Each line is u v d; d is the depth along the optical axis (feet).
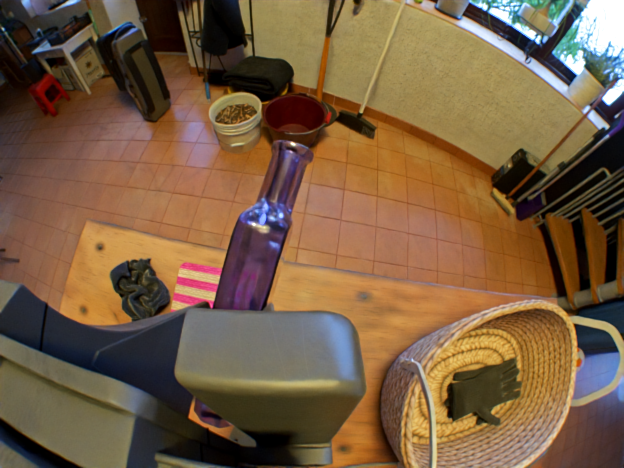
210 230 4.431
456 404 1.286
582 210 4.039
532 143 4.091
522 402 1.271
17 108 5.705
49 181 4.509
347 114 5.288
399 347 1.548
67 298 1.411
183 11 4.024
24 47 4.540
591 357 3.906
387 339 1.564
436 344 1.054
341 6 3.008
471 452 1.047
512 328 1.502
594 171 3.251
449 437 1.271
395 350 1.540
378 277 1.713
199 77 6.049
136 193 4.574
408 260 4.539
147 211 4.453
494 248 4.817
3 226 3.859
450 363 1.485
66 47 3.955
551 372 1.178
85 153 4.881
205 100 5.658
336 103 5.779
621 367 0.667
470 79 3.739
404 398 0.976
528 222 5.229
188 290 1.564
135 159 4.879
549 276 4.712
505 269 4.657
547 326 1.252
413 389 0.963
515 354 1.514
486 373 1.392
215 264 1.654
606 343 2.869
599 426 3.045
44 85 4.440
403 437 0.885
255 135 4.760
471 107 4.286
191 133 5.217
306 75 5.307
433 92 4.446
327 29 3.556
